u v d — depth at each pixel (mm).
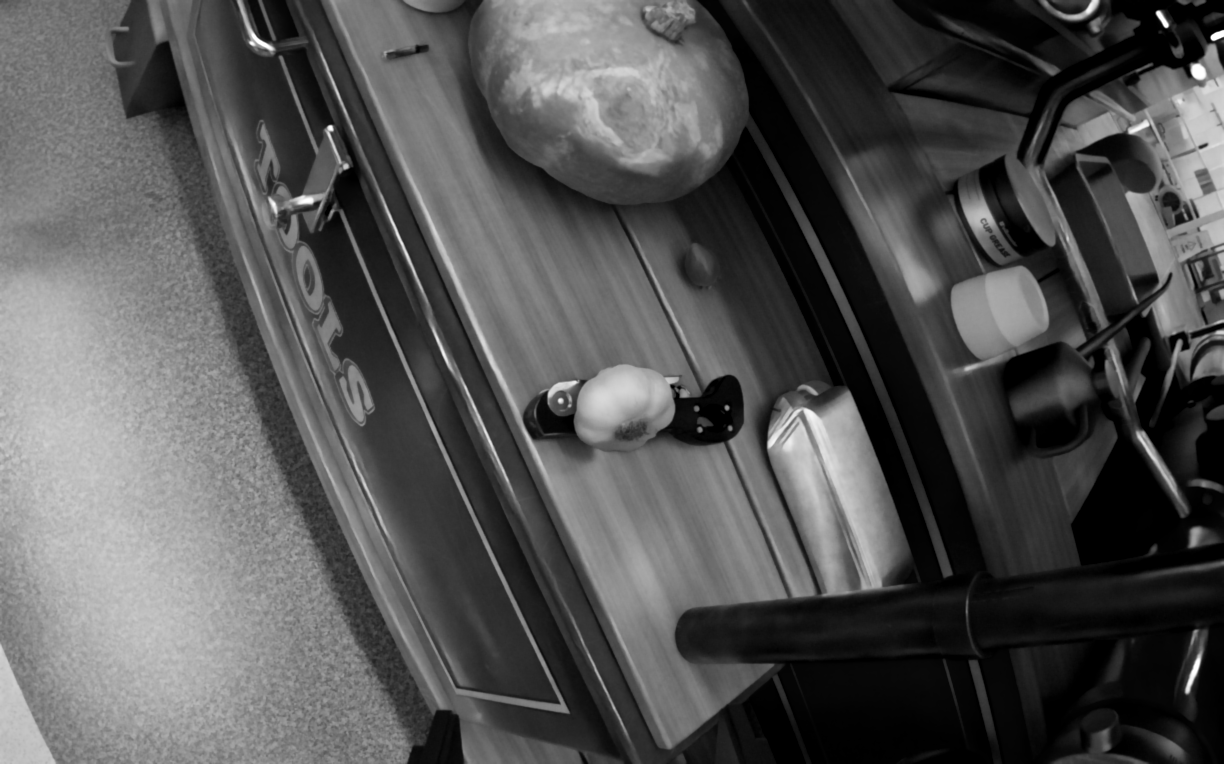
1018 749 520
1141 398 1083
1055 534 525
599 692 383
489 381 373
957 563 519
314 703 1037
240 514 1028
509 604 436
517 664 465
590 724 416
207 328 1037
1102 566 198
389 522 554
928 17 349
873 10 492
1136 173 803
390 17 366
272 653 1019
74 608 870
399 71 363
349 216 404
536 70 319
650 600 389
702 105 347
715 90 357
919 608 259
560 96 321
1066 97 500
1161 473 574
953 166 555
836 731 703
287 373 603
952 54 473
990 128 653
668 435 413
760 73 473
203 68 550
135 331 974
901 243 462
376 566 618
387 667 1106
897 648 269
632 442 357
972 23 383
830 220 490
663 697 383
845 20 518
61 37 912
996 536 469
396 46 365
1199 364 995
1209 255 6575
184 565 971
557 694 433
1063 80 490
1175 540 538
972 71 531
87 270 937
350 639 1085
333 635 1072
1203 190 5783
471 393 371
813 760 750
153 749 896
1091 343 501
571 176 362
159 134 1018
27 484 855
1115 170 823
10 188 864
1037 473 520
